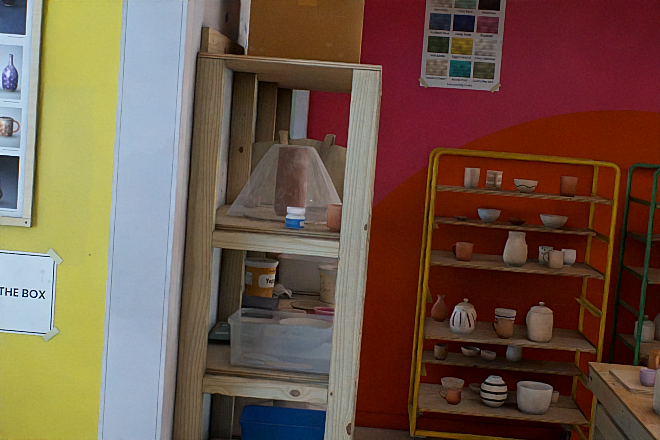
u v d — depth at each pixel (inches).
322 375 100.58
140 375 90.68
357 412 244.12
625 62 233.93
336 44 106.84
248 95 120.31
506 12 234.42
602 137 235.68
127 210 89.44
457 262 217.80
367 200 96.28
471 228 239.20
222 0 108.02
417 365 217.56
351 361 97.72
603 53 234.03
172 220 89.30
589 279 238.72
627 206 233.69
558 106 235.64
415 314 241.72
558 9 233.72
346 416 98.22
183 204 95.49
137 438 91.21
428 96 237.09
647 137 235.11
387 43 236.54
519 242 217.49
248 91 120.27
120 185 89.28
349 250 96.79
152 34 87.97
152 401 90.83
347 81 124.00
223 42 106.02
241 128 120.70
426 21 235.55
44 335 117.13
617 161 235.97
